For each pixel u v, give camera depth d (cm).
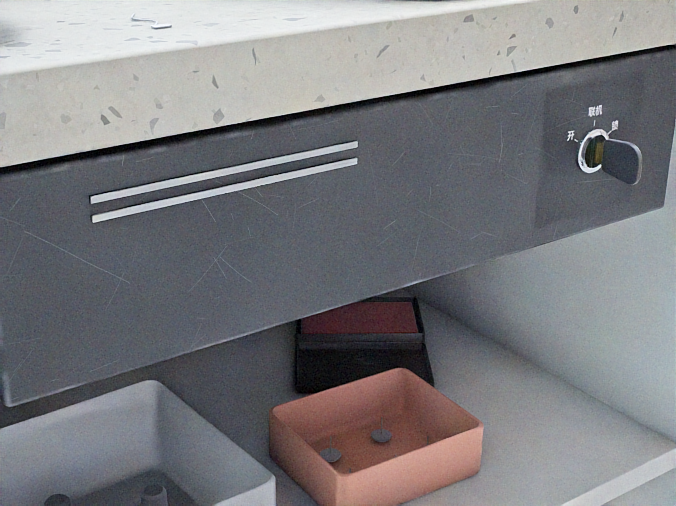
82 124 41.4
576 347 87.4
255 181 47.3
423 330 93.7
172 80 43.1
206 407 84.9
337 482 70.3
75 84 40.7
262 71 45.4
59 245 43.0
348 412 81.4
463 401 86.2
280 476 76.6
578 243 84.7
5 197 41.0
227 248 47.8
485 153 55.2
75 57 40.8
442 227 55.2
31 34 44.5
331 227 50.9
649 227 78.5
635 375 82.9
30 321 43.3
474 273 95.7
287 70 46.1
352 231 51.7
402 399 83.7
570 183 59.9
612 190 62.2
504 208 57.4
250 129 46.6
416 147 52.3
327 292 52.1
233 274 48.5
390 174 51.9
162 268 46.2
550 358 90.2
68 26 45.9
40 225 42.2
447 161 53.8
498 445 80.5
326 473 71.2
